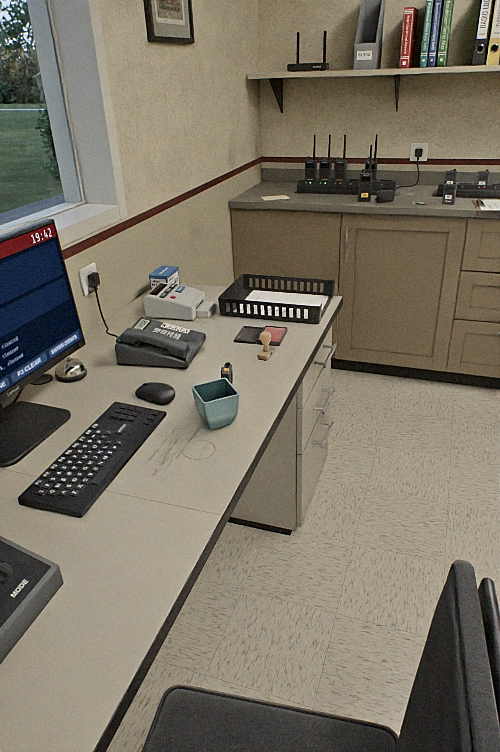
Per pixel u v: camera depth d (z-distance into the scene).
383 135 2.970
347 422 2.684
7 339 1.237
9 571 0.865
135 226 2.031
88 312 1.826
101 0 1.697
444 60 2.540
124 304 2.027
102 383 1.533
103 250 1.862
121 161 1.897
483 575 1.872
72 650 0.831
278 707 1.052
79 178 1.897
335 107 2.981
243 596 1.826
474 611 0.696
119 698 0.766
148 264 2.154
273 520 2.043
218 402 1.268
